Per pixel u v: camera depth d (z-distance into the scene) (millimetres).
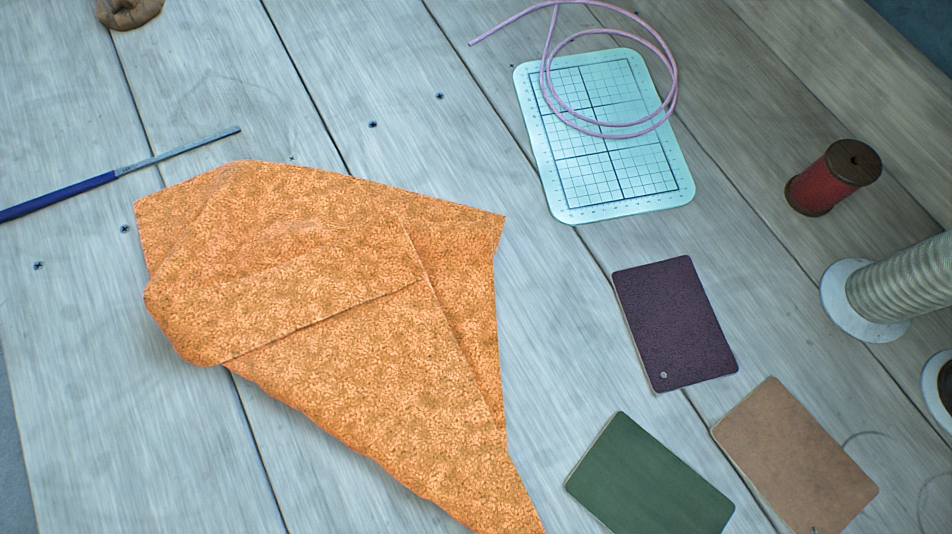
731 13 492
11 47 466
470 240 372
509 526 313
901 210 413
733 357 363
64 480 332
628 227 404
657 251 397
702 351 365
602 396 356
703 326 372
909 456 343
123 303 377
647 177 419
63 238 395
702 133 439
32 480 331
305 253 381
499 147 431
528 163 426
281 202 404
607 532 324
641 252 397
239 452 339
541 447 343
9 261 388
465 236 372
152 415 347
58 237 396
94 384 355
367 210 402
